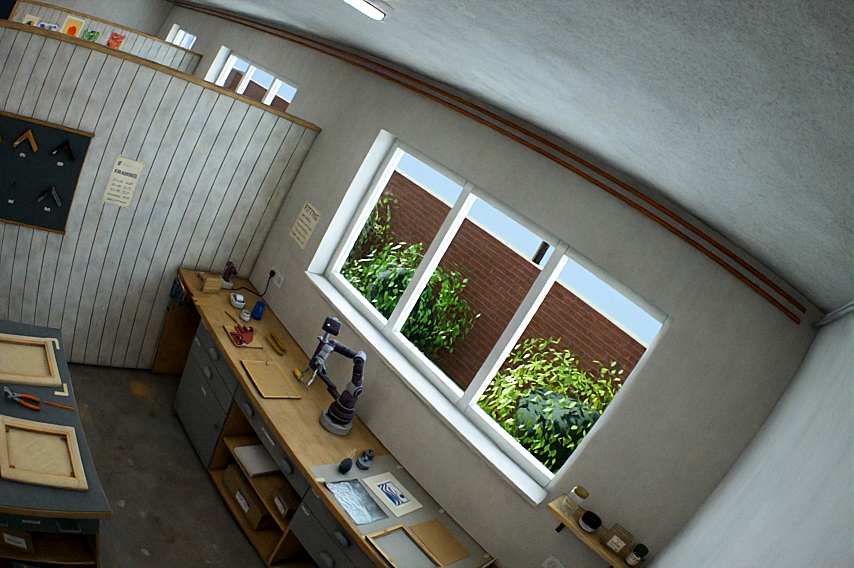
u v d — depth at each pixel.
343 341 2.980
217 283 3.126
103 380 2.901
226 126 2.859
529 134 2.386
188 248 3.128
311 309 3.178
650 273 2.012
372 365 2.827
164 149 2.632
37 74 1.712
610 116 1.315
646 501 1.866
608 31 0.740
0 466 0.978
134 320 3.068
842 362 0.805
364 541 1.931
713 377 1.790
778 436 1.112
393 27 1.782
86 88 2.027
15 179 1.903
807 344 1.548
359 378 2.519
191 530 2.345
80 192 2.330
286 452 2.313
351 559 2.001
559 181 2.311
